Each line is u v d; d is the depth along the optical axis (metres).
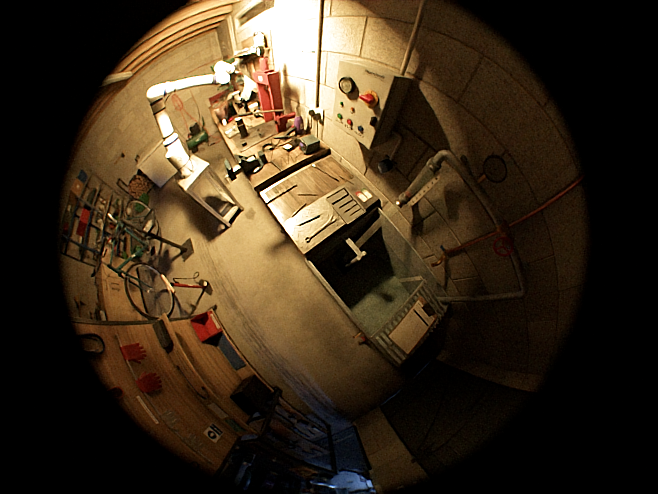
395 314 0.727
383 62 0.300
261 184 0.876
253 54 0.644
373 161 0.773
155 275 1.347
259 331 1.322
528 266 0.212
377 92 0.343
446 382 0.717
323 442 0.690
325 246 0.857
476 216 0.418
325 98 0.680
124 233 1.317
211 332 1.136
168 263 1.446
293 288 1.511
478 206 0.390
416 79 0.278
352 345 1.326
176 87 0.341
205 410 0.330
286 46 0.457
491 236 0.369
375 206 1.024
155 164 1.439
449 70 0.162
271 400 0.908
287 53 0.515
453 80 0.181
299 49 0.447
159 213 1.696
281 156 0.949
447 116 0.300
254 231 1.694
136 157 1.110
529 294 0.200
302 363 1.229
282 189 0.910
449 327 0.918
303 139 0.904
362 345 1.327
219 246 1.603
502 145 0.187
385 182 0.802
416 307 0.737
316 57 0.437
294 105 0.941
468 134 0.278
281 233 1.705
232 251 1.596
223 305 1.376
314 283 1.541
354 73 0.332
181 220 1.682
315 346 1.310
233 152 0.966
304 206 0.876
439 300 0.753
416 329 0.690
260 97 0.837
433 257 0.784
